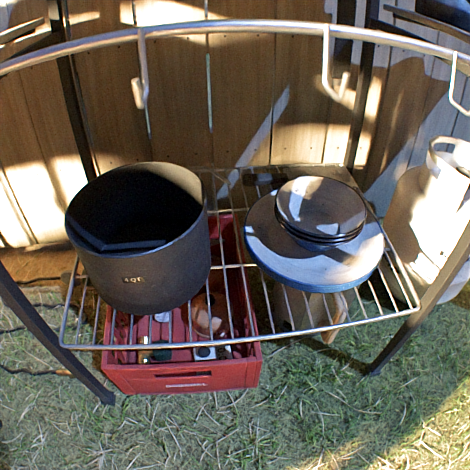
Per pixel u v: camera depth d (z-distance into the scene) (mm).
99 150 774
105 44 179
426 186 652
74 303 839
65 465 525
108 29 564
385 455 534
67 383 680
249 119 764
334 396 664
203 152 818
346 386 680
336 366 721
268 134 798
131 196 581
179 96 704
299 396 671
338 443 578
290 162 864
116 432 604
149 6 542
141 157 806
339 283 487
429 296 466
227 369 587
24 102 642
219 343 461
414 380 666
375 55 652
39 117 679
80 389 673
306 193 590
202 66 658
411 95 730
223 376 612
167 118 740
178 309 829
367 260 526
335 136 815
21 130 692
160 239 603
